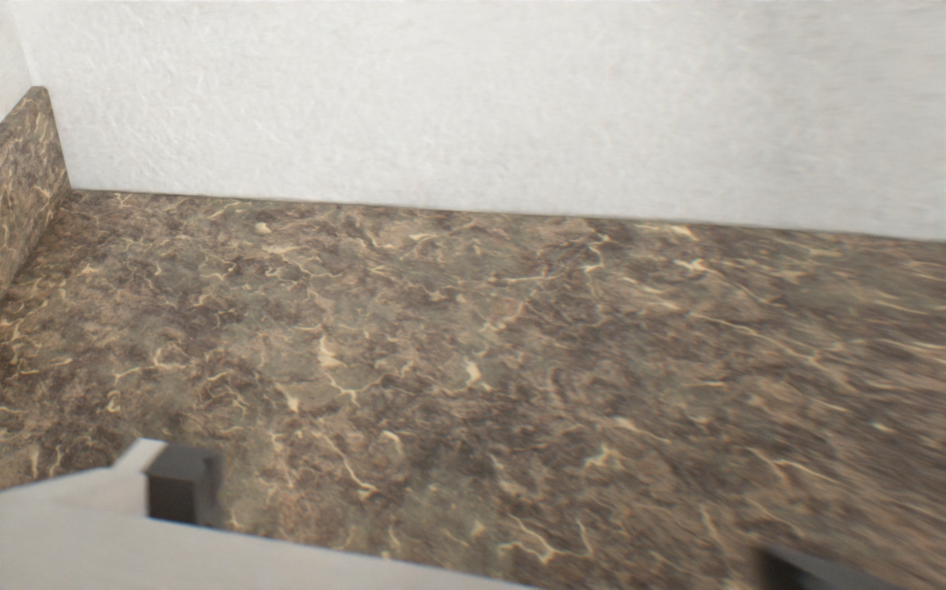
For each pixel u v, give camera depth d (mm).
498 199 527
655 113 464
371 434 400
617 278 457
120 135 614
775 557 98
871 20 412
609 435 375
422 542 348
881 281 433
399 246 517
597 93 469
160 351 478
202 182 609
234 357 462
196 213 592
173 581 69
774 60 430
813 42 422
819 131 442
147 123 599
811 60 426
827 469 355
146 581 69
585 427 381
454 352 434
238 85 554
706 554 329
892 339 404
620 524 341
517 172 513
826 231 468
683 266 456
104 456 420
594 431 378
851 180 450
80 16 572
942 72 417
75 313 522
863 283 432
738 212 477
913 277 434
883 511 343
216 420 426
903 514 342
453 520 354
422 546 347
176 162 608
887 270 438
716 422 374
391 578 69
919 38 412
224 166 594
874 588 96
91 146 631
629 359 409
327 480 383
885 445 363
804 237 462
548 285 463
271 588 68
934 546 335
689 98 453
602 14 447
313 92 536
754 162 459
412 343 446
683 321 424
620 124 474
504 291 466
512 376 414
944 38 410
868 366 393
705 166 469
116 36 569
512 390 406
